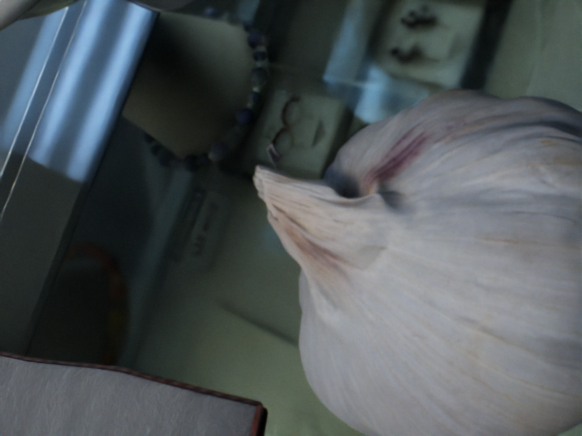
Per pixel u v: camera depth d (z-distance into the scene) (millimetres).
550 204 184
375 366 185
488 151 187
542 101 200
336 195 186
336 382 194
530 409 183
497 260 180
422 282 182
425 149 190
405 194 186
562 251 182
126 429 265
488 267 180
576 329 184
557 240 182
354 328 186
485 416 185
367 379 186
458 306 182
